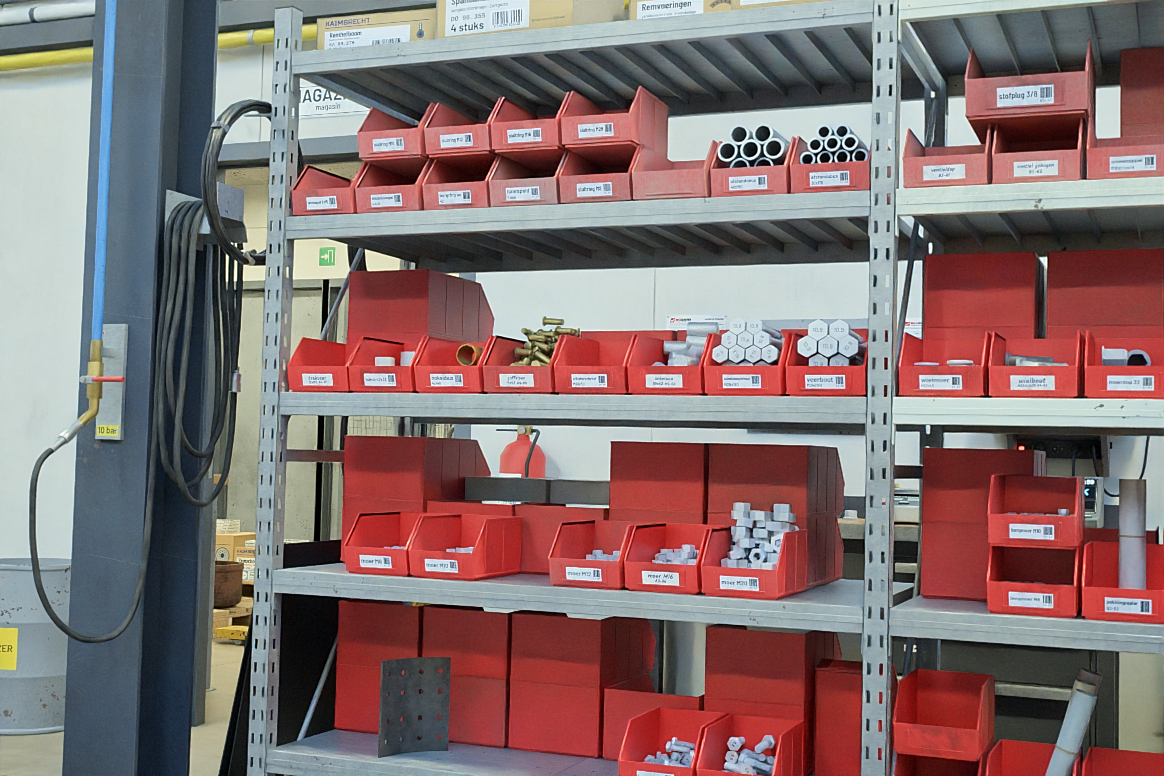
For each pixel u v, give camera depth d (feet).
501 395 9.627
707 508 10.039
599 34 9.496
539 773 9.627
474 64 10.579
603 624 10.215
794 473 9.703
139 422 10.719
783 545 9.006
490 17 9.950
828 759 9.647
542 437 16.441
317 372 10.243
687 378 9.184
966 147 9.335
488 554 9.899
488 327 11.772
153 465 10.654
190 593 11.208
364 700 10.846
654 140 9.852
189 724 11.160
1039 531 8.358
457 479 11.269
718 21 9.190
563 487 10.987
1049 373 8.368
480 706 10.483
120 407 10.743
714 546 9.294
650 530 9.710
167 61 11.362
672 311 15.934
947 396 8.629
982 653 13.312
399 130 10.074
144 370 10.727
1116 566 8.879
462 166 10.354
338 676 10.941
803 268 15.404
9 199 19.605
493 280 16.783
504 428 16.627
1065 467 14.297
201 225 10.725
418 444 10.787
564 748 10.216
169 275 10.762
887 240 8.700
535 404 9.525
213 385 18.695
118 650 10.678
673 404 9.169
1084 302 9.057
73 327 19.072
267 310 10.347
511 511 10.479
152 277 10.746
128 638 10.650
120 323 10.835
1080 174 8.468
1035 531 8.366
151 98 10.840
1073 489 9.000
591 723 10.149
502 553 10.105
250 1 17.988
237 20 18.046
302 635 11.044
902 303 9.415
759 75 10.676
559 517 10.336
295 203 10.365
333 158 17.966
